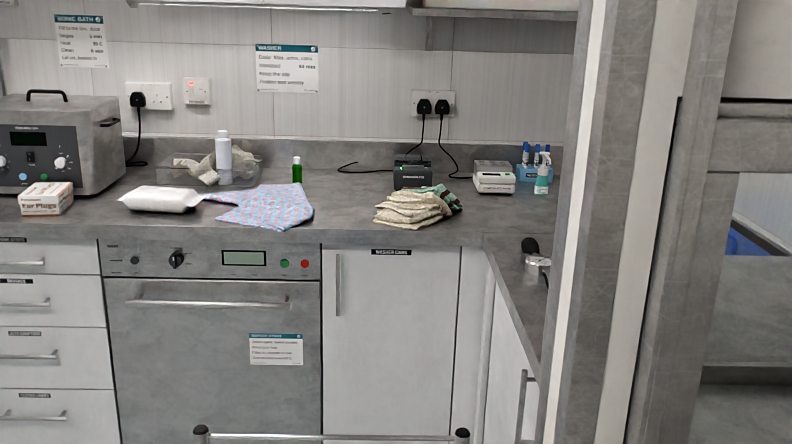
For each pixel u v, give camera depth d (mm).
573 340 659
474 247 1865
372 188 2175
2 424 2011
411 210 1862
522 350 1488
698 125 564
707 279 615
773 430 935
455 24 2254
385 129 2361
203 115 2332
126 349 1941
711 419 955
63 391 1980
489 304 1860
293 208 1878
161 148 2350
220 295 1894
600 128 591
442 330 1944
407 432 2050
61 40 2241
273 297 1900
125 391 1985
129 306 1833
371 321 1930
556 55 2293
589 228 616
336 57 2280
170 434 2034
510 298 1429
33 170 1945
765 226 1535
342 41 2264
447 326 1940
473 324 1940
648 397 647
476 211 1978
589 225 617
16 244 1834
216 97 2314
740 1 558
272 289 1892
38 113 1896
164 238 1795
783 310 788
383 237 1808
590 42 629
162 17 2228
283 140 2351
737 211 1655
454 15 2016
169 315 1910
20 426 2014
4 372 1956
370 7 1981
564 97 2339
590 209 615
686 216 589
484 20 2252
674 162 592
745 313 778
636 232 620
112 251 1846
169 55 2266
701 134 567
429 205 1859
